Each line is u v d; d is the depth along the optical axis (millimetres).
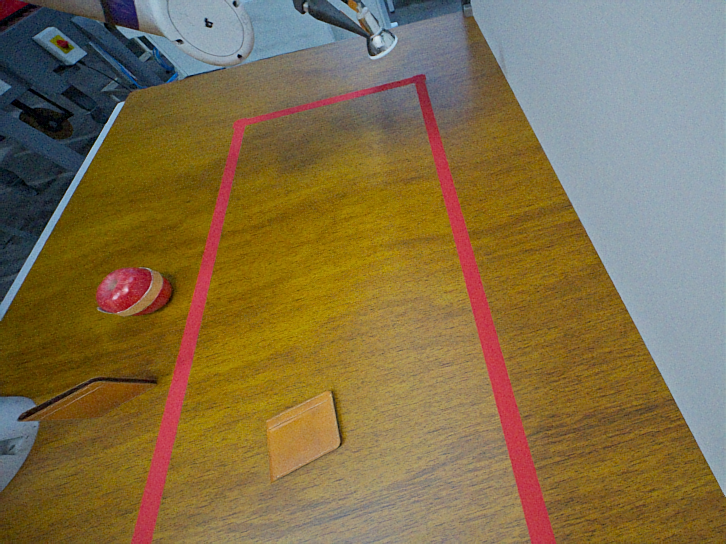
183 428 476
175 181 766
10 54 1454
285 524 404
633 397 435
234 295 585
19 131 1495
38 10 1569
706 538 357
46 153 1584
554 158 637
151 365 533
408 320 525
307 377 495
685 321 359
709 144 264
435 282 555
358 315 539
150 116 926
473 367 477
